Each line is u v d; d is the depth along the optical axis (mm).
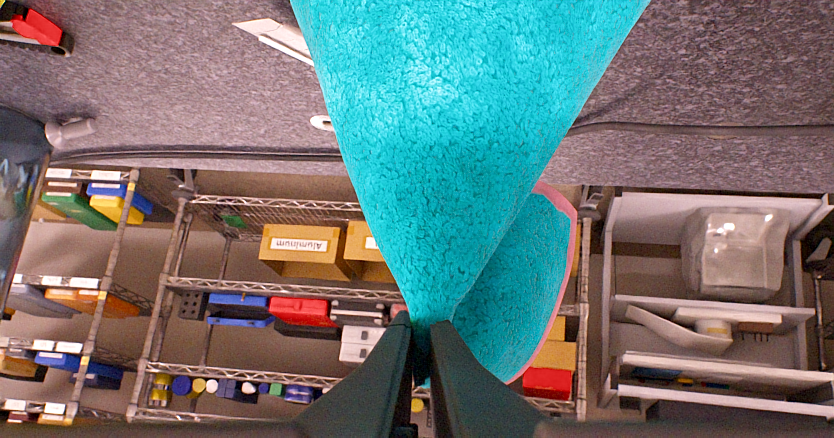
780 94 359
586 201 2402
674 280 2907
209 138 483
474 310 162
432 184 136
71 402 2348
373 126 142
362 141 144
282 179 2873
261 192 3041
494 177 137
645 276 2930
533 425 86
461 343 122
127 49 388
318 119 438
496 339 163
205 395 3066
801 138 397
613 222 2618
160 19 357
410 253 138
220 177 2932
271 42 346
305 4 156
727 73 346
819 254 2653
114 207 2632
